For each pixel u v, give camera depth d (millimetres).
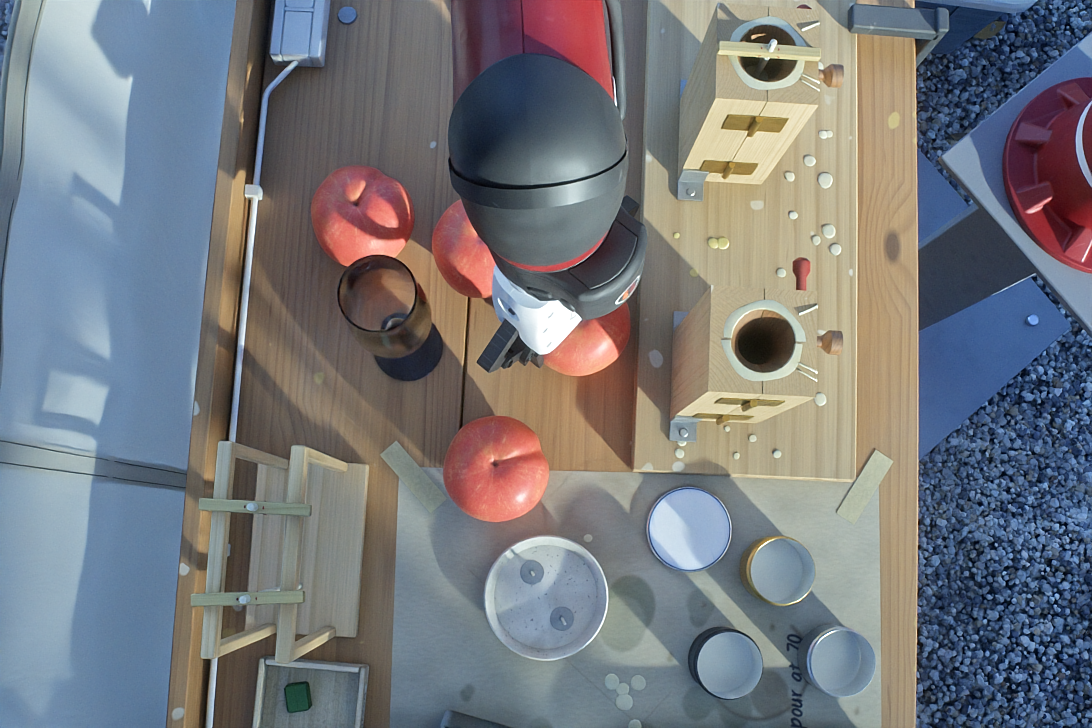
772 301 743
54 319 799
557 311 755
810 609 909
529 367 931
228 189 893
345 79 963
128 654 1013
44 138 765
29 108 745
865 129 974
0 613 738
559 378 930
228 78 907
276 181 947
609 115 567
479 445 847
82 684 878
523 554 903
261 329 927
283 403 918
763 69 791
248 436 913
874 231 960
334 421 918
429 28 973
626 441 925
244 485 907
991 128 1117
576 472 919
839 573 915
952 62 1862
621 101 652
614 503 916
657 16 963
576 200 560
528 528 911
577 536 911
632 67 974
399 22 972
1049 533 1736
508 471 843
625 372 933
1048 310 1774
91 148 847
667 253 932
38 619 808
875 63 984
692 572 910
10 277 732
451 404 924
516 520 911
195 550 849
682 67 957
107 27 845
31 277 765
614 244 664
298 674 881
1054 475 1747
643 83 973
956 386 1750
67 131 800
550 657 880
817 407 917
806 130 953
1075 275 1097
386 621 895
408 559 903
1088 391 1772
